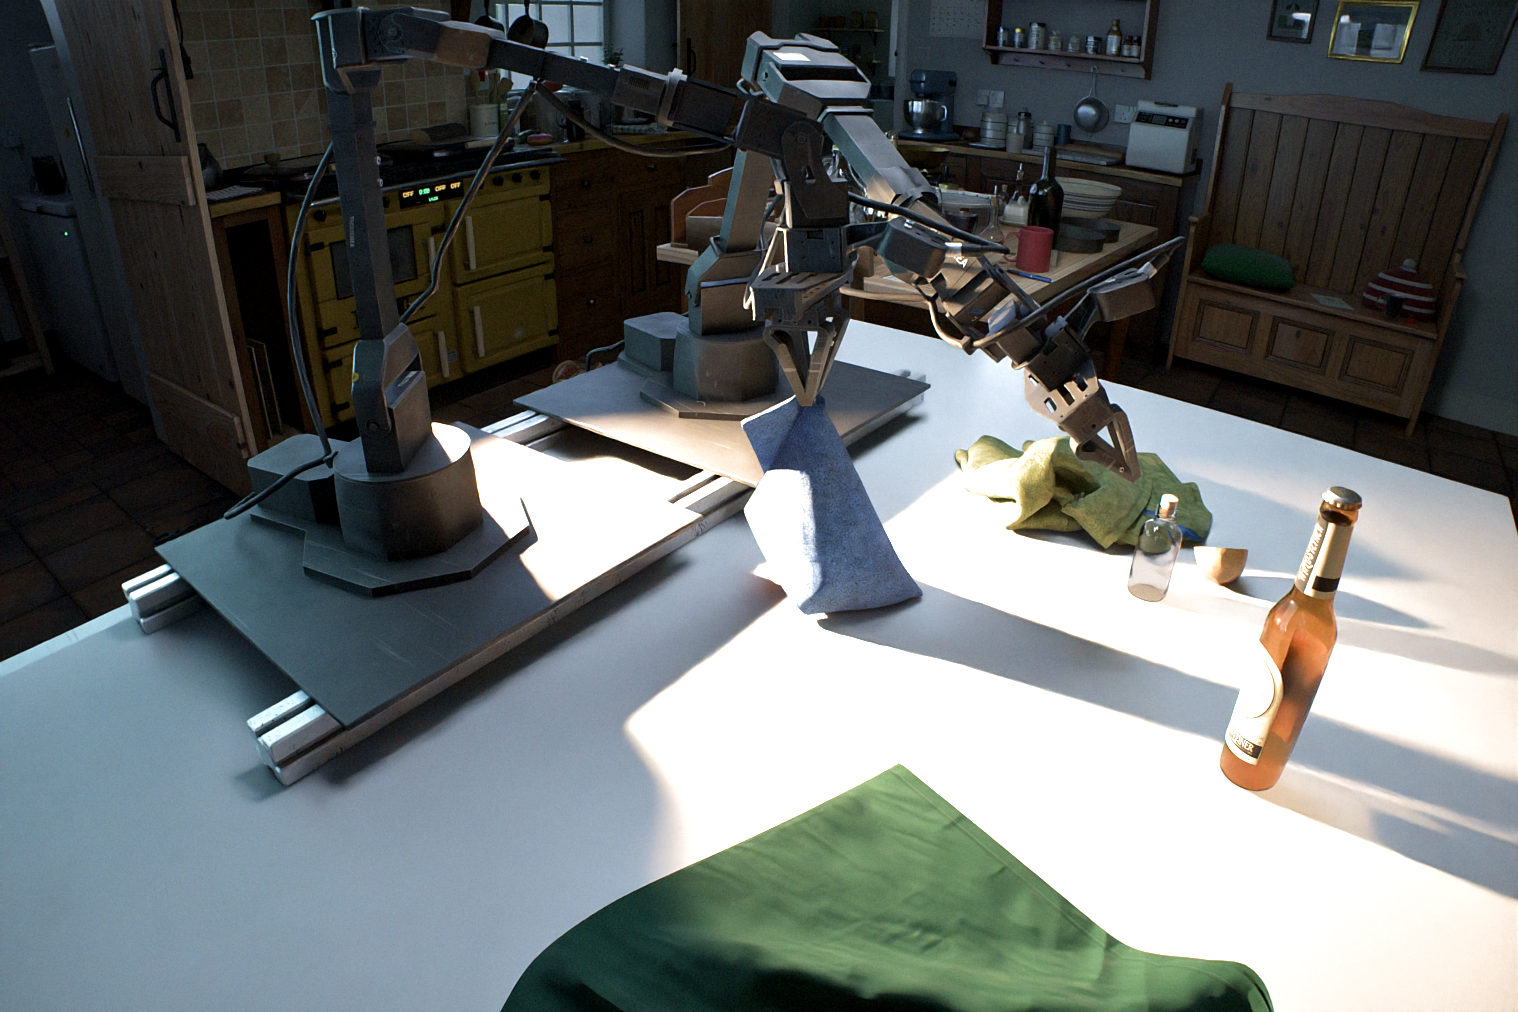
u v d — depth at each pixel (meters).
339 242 2.590
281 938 0.468
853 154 0.755
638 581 0.818
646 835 0.556
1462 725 0.632
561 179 3.338
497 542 0.766
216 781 0.574
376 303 0.673
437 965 0.463
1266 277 3.384
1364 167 3.291
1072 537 0.901
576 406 1.069
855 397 1.106
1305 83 3.319
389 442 0.708
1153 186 3.510
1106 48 3.670
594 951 0.473
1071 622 0.768
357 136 0.610
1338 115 3.259
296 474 0.747
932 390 1.268
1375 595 0.806
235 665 0.690
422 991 0.447
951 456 1.069
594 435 1.109
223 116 2.681
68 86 2.405
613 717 0.655
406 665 0.628
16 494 2.631
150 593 0.711
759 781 0.601
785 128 0.619
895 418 1.171
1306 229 3.542
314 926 0.478
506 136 0.622
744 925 0.493
